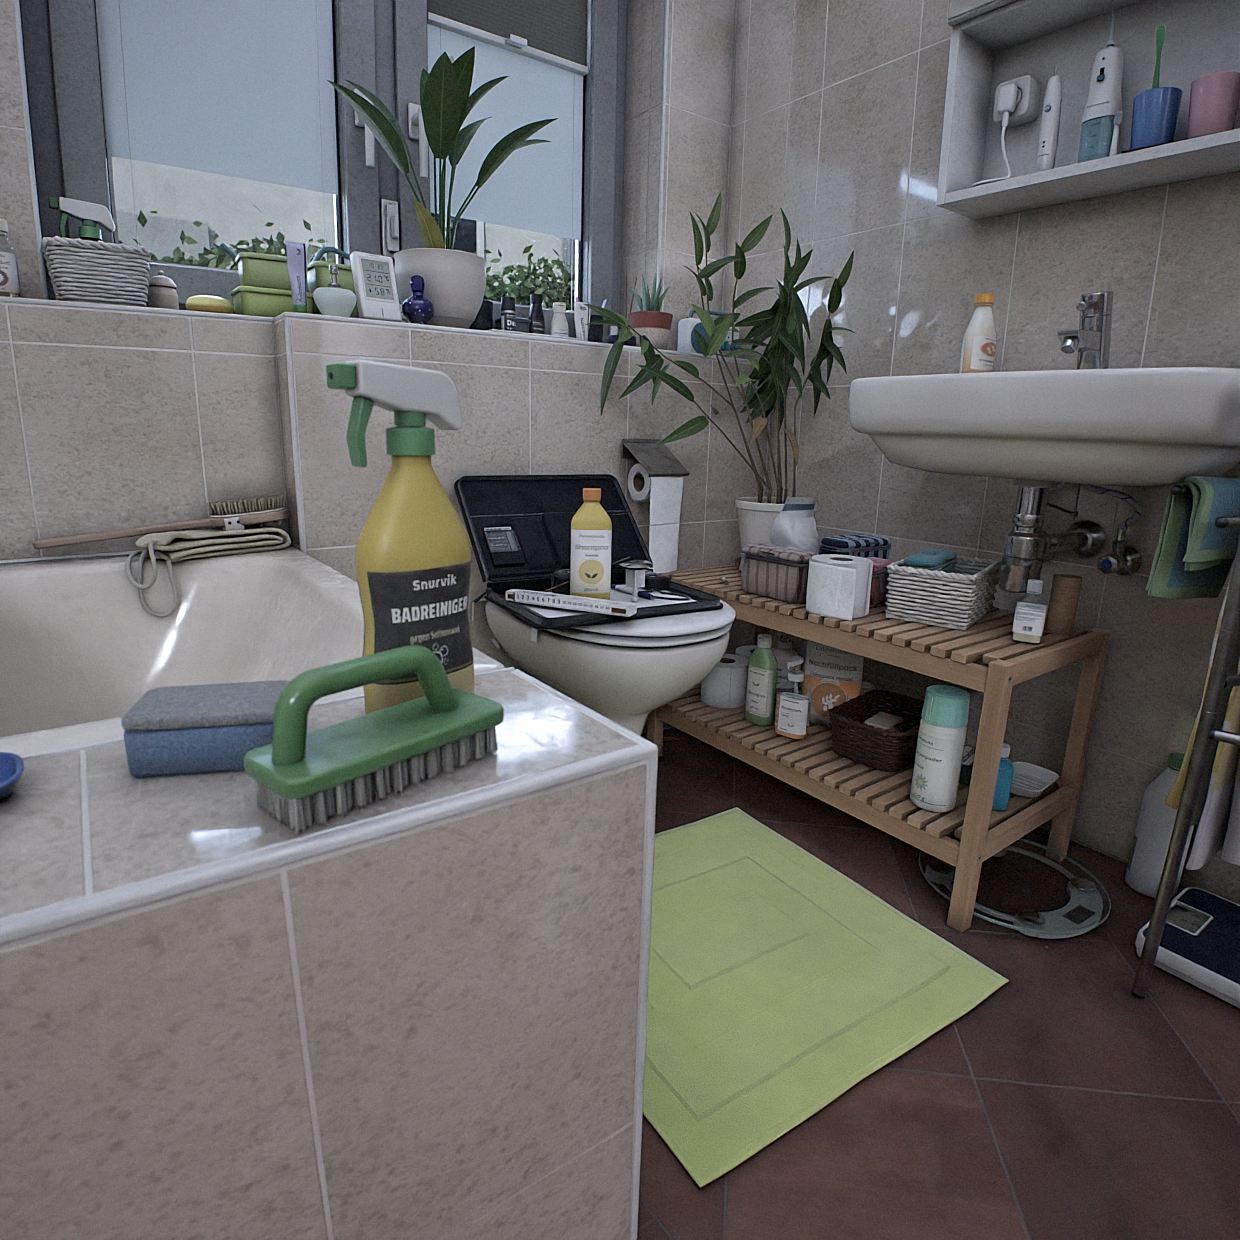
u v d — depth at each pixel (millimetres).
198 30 1360
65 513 1175
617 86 1877
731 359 1829
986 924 1188
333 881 404
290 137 1494
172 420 1238
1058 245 1330
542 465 1580
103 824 402
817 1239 702
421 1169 483
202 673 1178
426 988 455
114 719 547
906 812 1241
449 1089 483
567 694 1474
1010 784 1230
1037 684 1469
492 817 458
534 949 501
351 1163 449
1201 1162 774
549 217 1871
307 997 408
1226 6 1065
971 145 1367
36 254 1162
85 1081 347
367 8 1486
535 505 1510
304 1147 427
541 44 1744
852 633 1274
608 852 523
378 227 1598
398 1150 469
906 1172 771
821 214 1735
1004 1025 976
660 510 1665
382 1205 470
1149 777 1321
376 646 527
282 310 1323
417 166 1617
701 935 1145
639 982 573
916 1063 915
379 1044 443
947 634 1223
